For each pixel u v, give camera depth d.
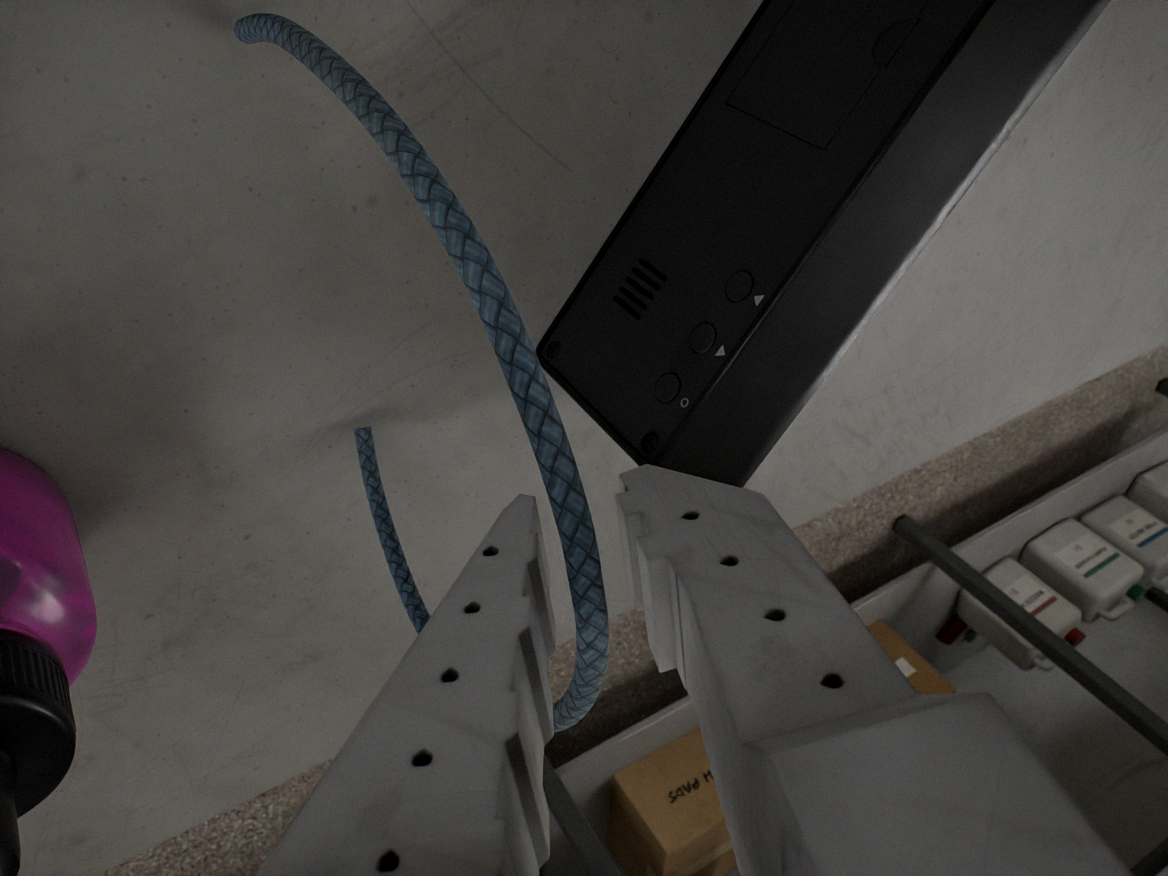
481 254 0.101
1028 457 2.476
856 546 2.217
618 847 2.009
